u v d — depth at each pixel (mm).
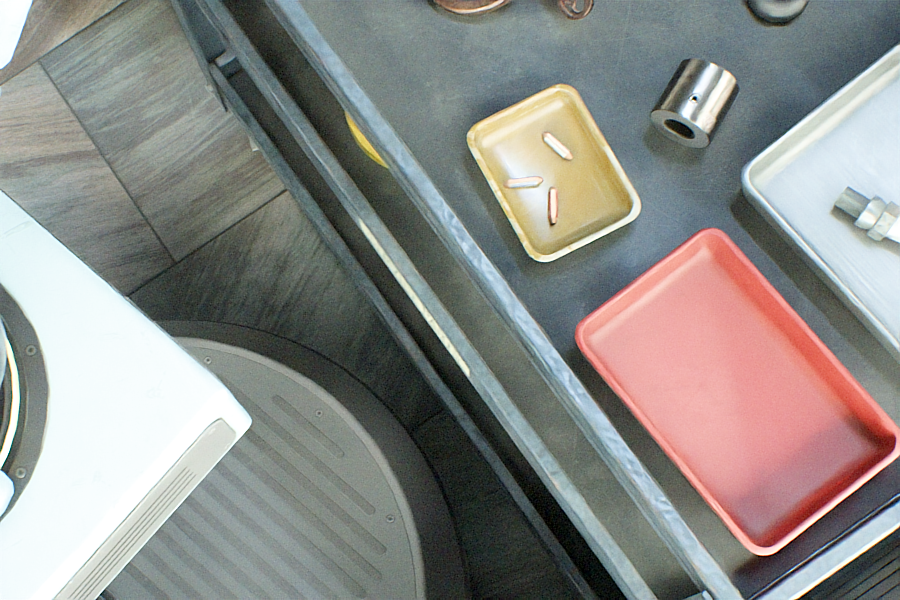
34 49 1896
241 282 1792
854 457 831
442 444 1720
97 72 1879
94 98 1871
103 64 1881
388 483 1412
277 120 1654
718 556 831
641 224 882
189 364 665
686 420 846
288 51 1281
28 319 677
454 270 1219
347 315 1769
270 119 1656
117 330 672
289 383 1445
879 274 855
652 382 853
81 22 1898
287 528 1410
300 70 1275
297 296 1781
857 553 807
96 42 1889
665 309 863
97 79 1876
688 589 1139
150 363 667
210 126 1845
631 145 894
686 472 815
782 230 852
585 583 1465
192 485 715
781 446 837
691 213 880
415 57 922
